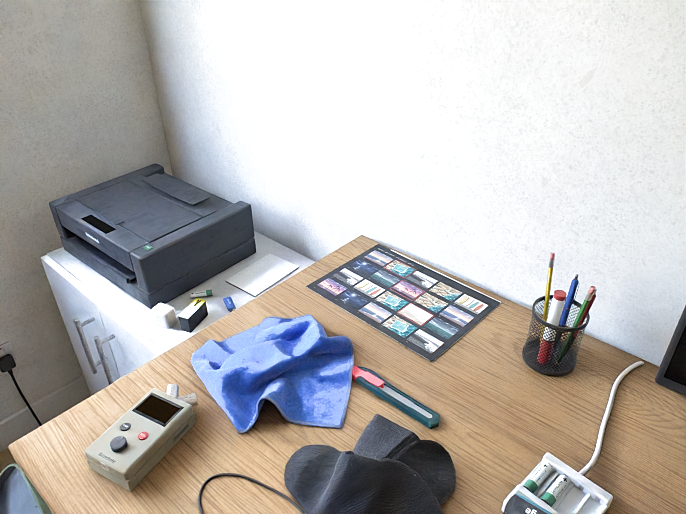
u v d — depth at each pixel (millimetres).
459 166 994
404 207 1126
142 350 1155
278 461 729
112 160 1573
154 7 1429
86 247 1337
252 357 860
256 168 1419
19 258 1476
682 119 726
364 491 649
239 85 1325
